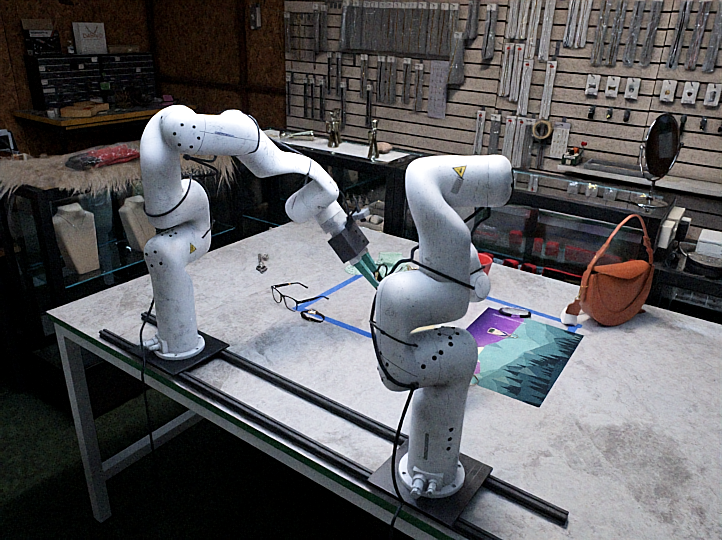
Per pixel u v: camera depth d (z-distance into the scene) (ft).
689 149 9.692
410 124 12.476
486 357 5.090
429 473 3.446
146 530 6.578
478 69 11.267
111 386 8.341
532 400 4.534
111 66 15.147
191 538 6.468
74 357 5.742
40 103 13.841
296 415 4.262
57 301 7.295
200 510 6.869
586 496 3.633
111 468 6.488
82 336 5.265
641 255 6.333
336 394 4.516
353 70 12.842
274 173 4.469
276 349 5.087
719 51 9.037
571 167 10.291
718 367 5.082
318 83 13.478
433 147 12.343
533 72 10.708
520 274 6.801
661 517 3.497
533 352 5.196
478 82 11.348
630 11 9.572
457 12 11.047
